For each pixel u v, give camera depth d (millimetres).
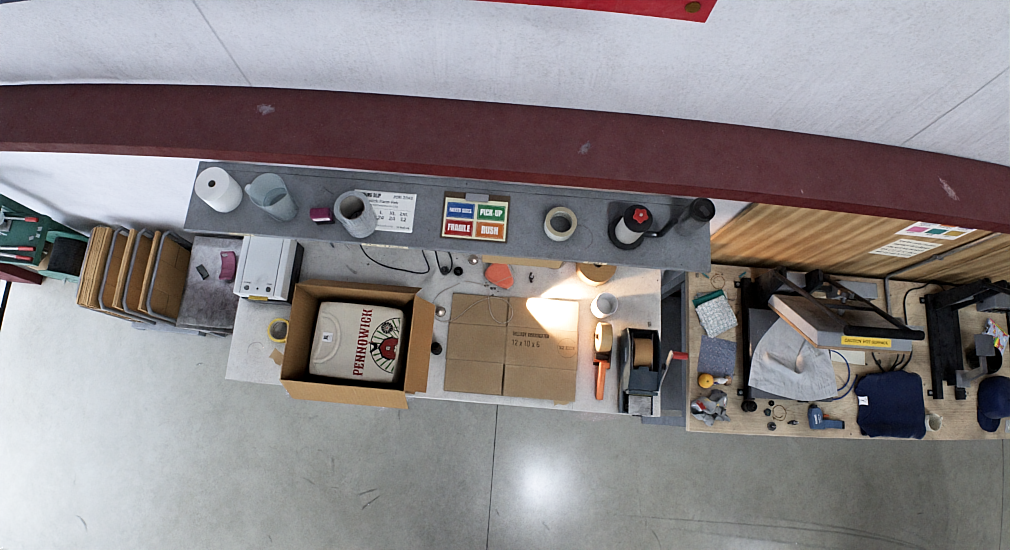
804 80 1171
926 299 2391
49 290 3144
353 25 1137
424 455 2948
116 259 2659
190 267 2723
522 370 2163
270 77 1349
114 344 3069
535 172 1327
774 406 2276
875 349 1714
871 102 1212
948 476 2931
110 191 2259
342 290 1985
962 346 2350
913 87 1130
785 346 2188
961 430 2249
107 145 1339
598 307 2247
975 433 2245
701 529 2865
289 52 1242
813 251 2203
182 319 2602
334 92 1376
